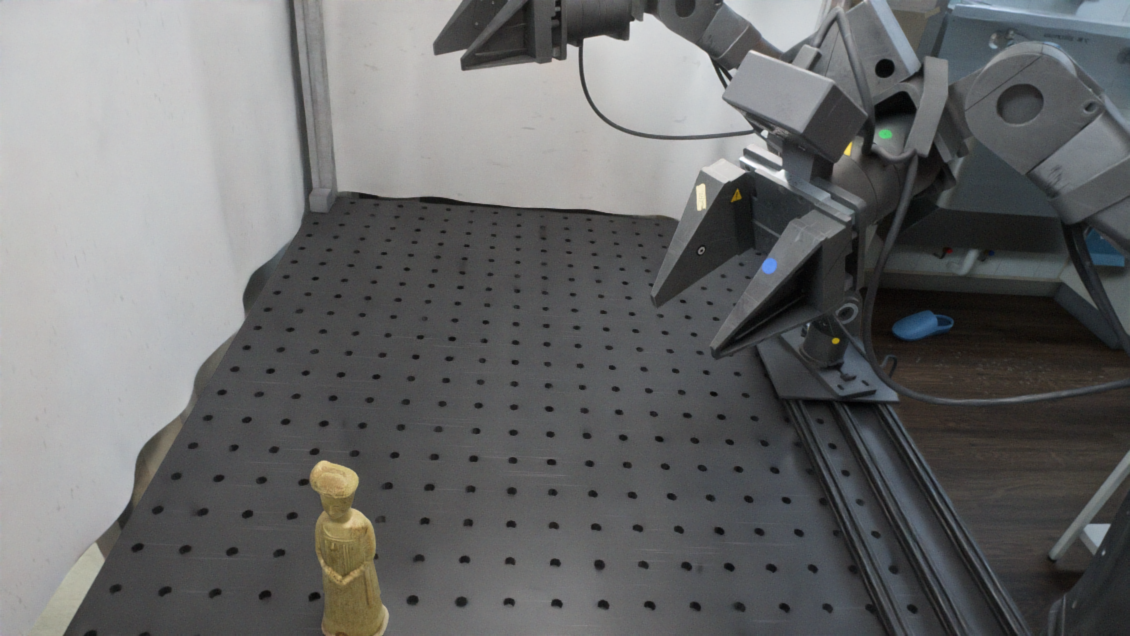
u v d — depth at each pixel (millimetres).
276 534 756
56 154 635
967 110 409
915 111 456
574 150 1442
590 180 1488
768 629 720
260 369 980
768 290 407
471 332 1104
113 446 739
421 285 1204
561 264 1313
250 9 1038
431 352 1052
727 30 747
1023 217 2490
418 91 1363
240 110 1057
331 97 1361
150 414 842
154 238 820
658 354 1105
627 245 1403
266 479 822
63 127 636
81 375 673
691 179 1473
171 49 800
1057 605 557
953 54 2428
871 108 388
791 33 1317
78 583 979
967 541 823
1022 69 385
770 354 1090
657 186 1499
